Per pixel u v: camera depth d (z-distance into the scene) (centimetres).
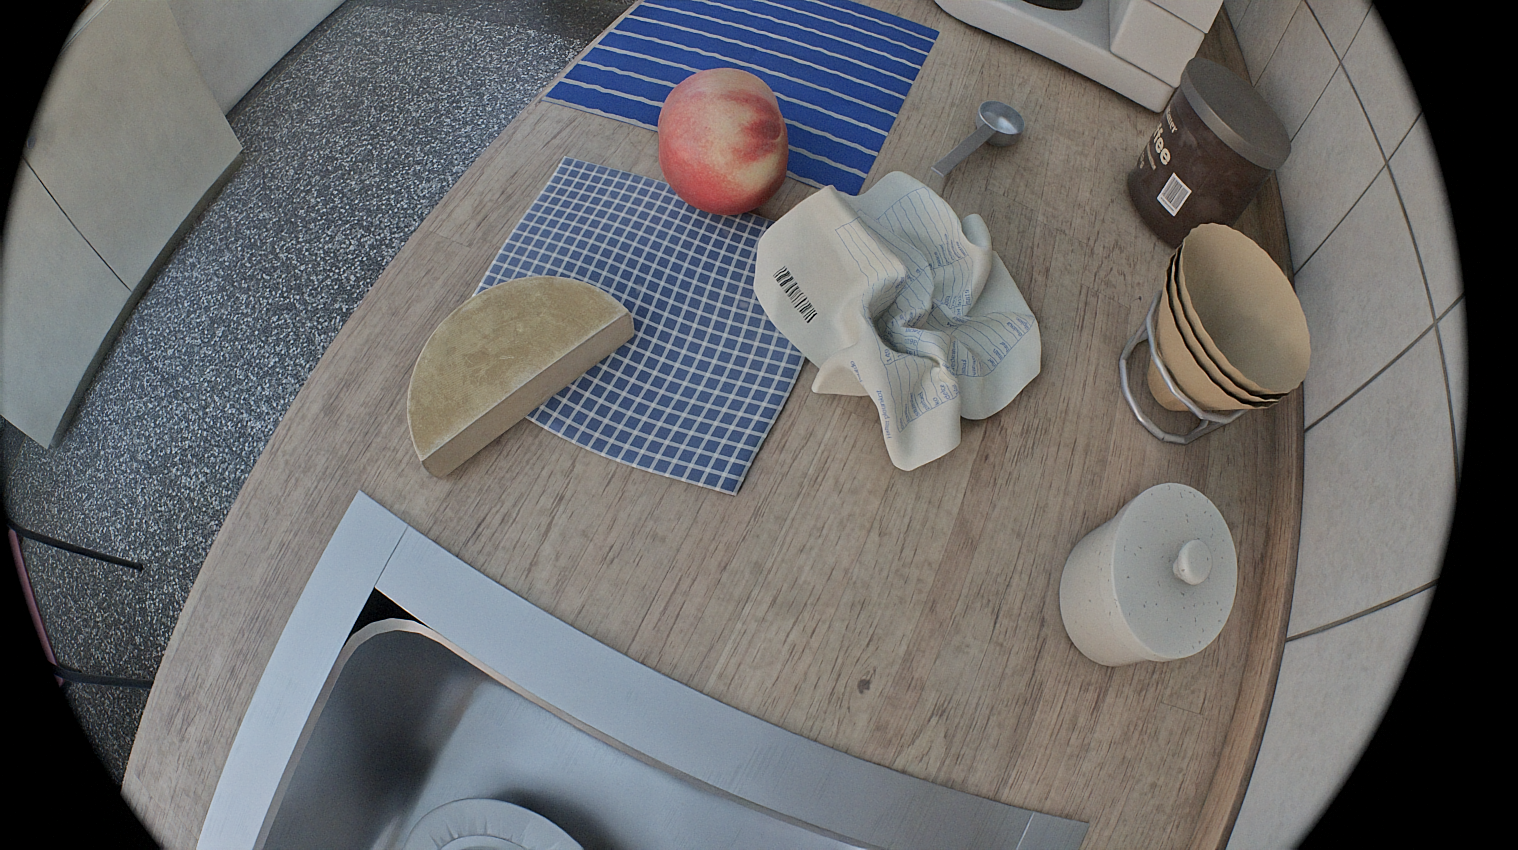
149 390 133.8
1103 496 34.9
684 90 38.3
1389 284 25.7
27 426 104.0
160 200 139.0
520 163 45.5
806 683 30.4
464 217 43.2
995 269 40.8
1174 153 39.1
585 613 31.8
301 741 26.9
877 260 38.3
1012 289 40.0
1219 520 27.4
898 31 54.4
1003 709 29.5
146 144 125.2
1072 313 40.8
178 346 140.4
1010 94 51.1
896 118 48.5
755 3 55.6
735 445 35.9
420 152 170.8
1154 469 35.7
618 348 38.4
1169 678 29.6
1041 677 30.2
